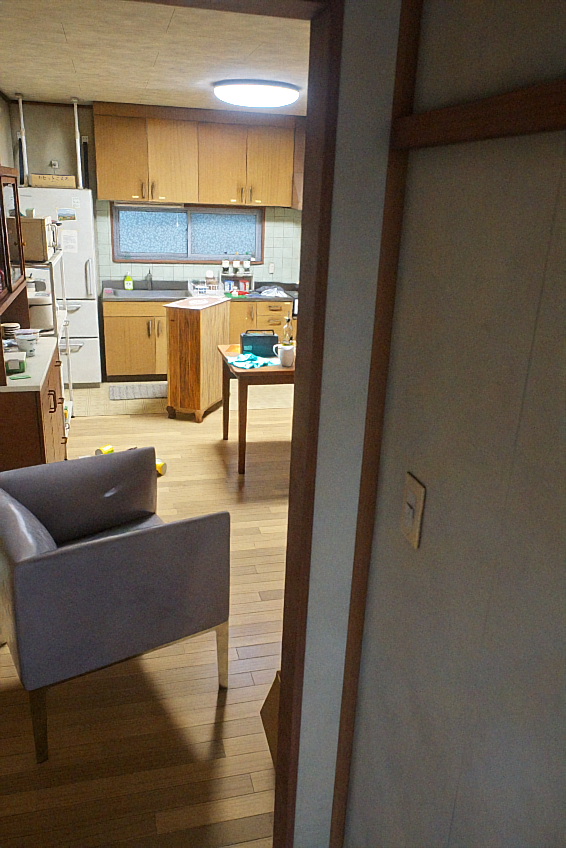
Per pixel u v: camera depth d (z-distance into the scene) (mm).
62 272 4756
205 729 2206
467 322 953
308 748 1512
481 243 907
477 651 968
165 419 5177
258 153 5863
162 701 2319
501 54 841
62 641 1938
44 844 1799
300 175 5997
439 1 989
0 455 3062
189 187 5816
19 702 2288
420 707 1168
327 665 1444
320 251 1127
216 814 1906
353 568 1374
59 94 5122
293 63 3550
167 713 2267
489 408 906
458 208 962
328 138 1068
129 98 5186
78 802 1925
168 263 6341
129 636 2065
